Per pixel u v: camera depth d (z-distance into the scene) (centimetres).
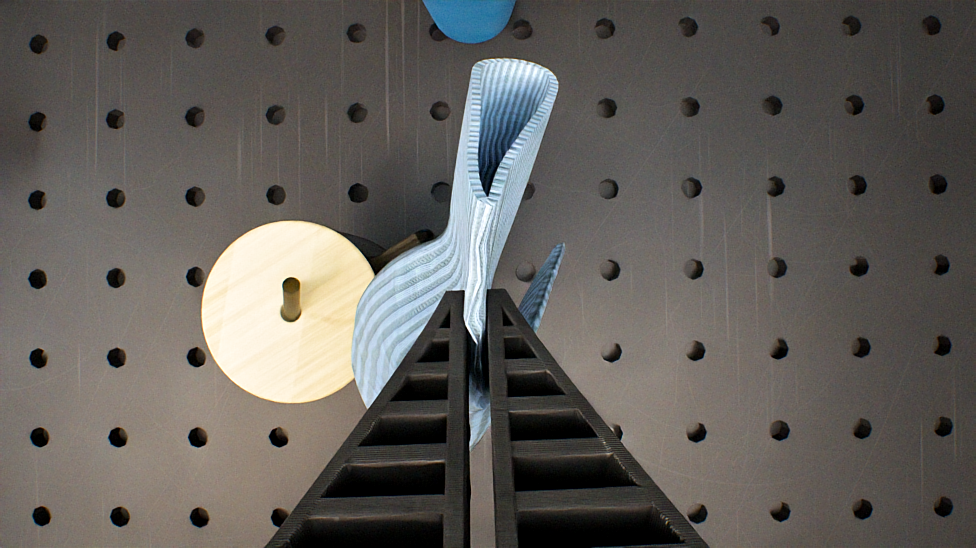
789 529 40.2
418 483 10.3
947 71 40.5
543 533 9.5
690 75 40.7
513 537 8.8
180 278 41.0
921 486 40.1
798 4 40.7
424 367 11.6
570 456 10.0
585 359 40.6
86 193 41.2
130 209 41.1
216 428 40.8
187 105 41.2
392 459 9.9
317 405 40.8
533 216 40.7
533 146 14.0
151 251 41.1
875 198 40.4
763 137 40.6
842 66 40.6
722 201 40.6
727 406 40.4
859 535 40.1
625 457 9.8
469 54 41.0
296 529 9.0
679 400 40.4
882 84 40.5
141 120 41.2
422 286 17.7
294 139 41.0
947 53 40.5
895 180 40.4
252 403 40.8
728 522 40.3
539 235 40.7
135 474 40.9
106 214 41.2
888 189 40.4
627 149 40.7
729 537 40.3
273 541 8.8
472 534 40.5
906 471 40.1
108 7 41.4
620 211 40.7
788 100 40.6
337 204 40.9
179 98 41.2
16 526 40.9
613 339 40.6
